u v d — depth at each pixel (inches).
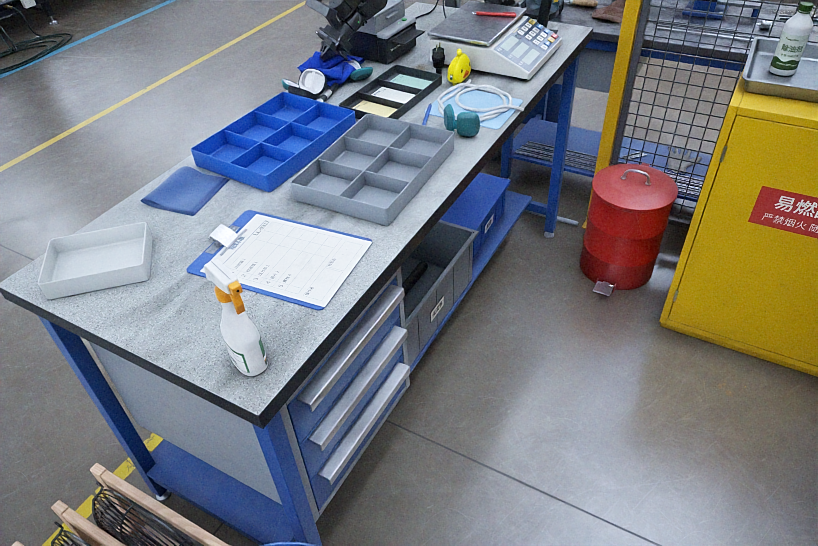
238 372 42.99
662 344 88.84
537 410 81.58
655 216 88.05
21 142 141.74
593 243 95.21
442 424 80.69
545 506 71.84
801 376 83.62
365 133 66.21
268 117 67.15
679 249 103.77
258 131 67.66
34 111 152.98
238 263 51.39
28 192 126.23
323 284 48.98
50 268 51.06
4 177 130.92
